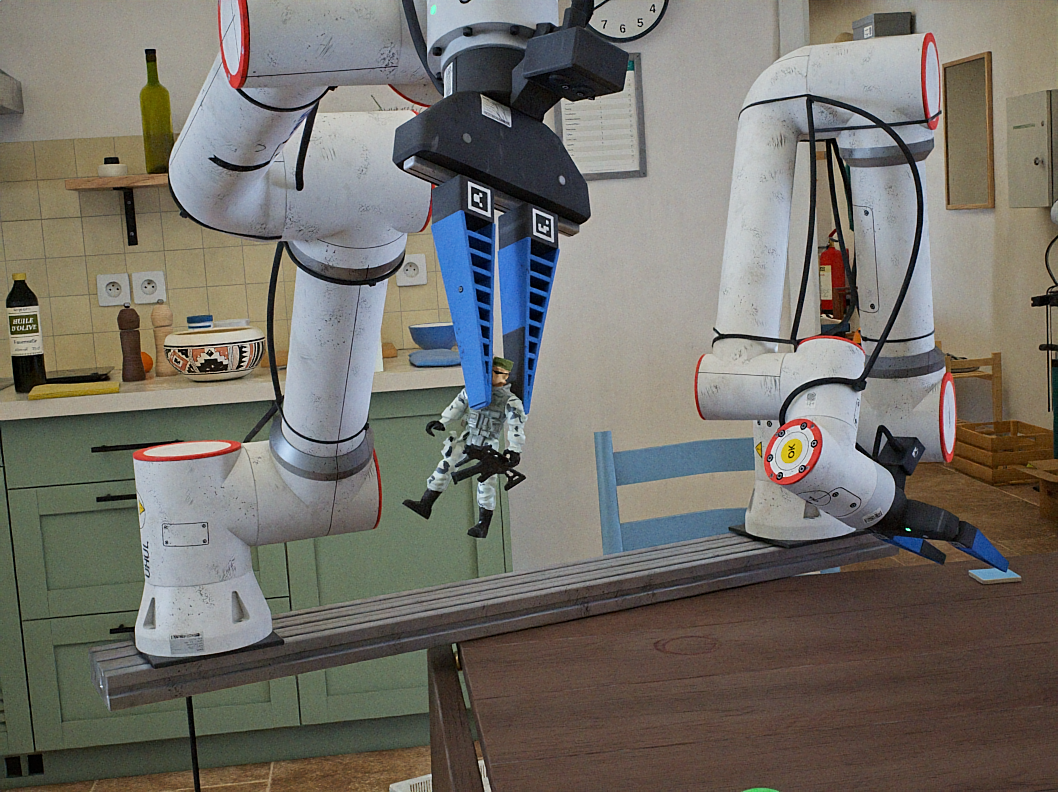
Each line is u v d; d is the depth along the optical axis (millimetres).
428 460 3290
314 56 907
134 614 3243
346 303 1397
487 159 798
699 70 3834
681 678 1493
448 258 785
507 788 1232
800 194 3894
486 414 776
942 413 1789
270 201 1269
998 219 6476
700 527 2257
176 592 1529
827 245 8483
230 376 3274
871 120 1628
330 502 1569
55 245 3678
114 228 3691
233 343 3226
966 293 6880
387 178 1304
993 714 1333
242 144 1066
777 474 1583
